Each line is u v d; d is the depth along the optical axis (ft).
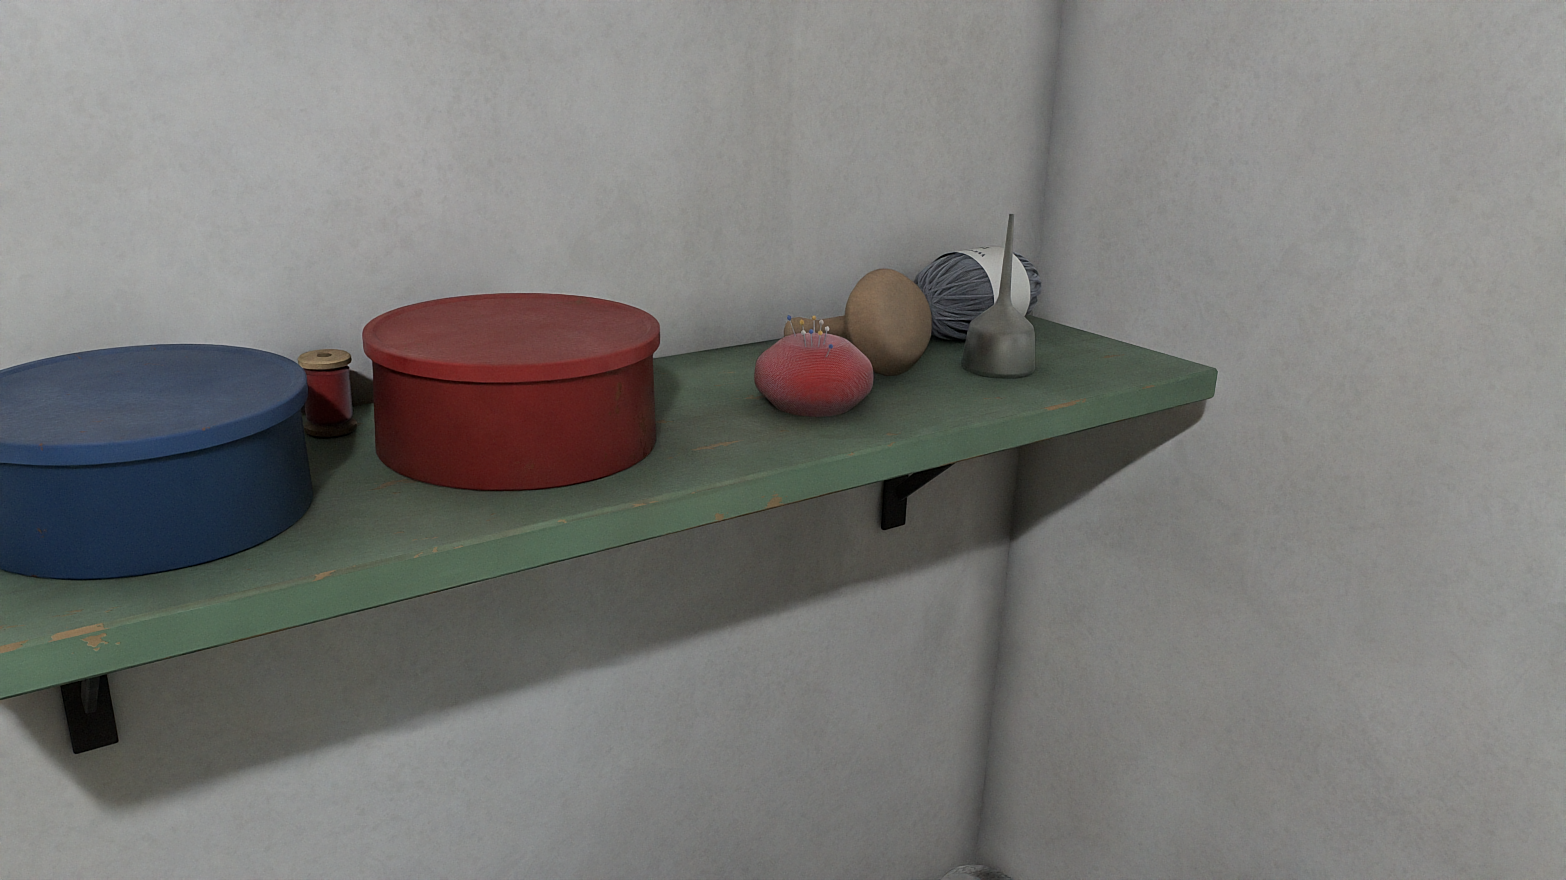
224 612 1.644
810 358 2.396
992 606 3.803
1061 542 3.594
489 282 2.520
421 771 2.756
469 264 2.483
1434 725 2.767
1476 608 2.645
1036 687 3.778
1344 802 2.987
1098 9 3.164
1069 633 3.630
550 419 2.003
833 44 2.854
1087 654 3.587
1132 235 3.207
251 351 2.030
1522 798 2.628
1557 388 2.435
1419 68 2.543
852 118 2.948
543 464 2.021
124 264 2.105
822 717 3.490
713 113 2.718
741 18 2.690
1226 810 3.279
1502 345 2.508
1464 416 2.597
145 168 2.081
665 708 3.132
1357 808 2.961
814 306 3.045
